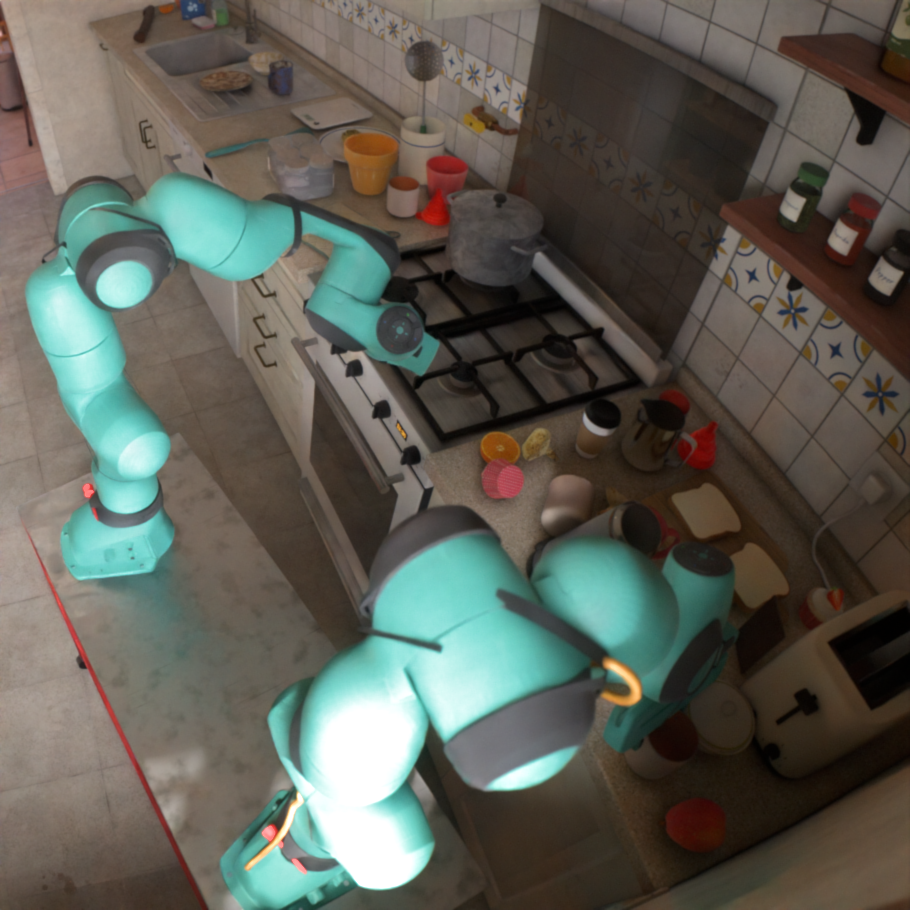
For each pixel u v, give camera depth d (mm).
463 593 446
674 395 1036
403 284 1446
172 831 1047
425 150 1596
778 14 644
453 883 879
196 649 1227
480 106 1464
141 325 2968
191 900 1621
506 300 1377
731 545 890
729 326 954
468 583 448
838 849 309
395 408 1320
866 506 738
